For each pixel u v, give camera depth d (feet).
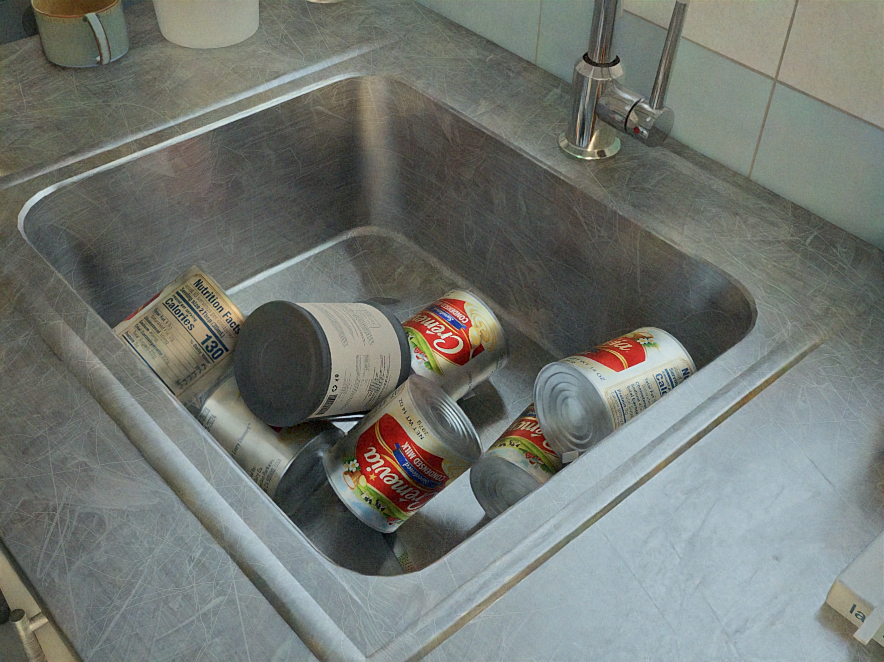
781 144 2.652
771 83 2.593
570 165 2.785
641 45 2.862
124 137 2.819
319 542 2.528
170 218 2.942
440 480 2.399
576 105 2.726
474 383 2.784
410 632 1.716
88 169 2.708
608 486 1.957
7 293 2.335
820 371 2.226
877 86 2.378
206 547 1.845
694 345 2.624
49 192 2.644
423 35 3.327
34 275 2.381
